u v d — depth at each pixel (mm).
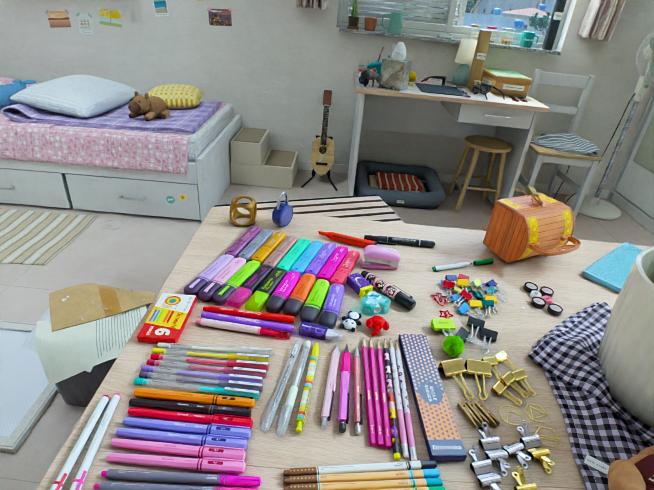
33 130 2151
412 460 446
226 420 463
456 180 2892
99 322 1225
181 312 607
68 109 2199
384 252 750
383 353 586
